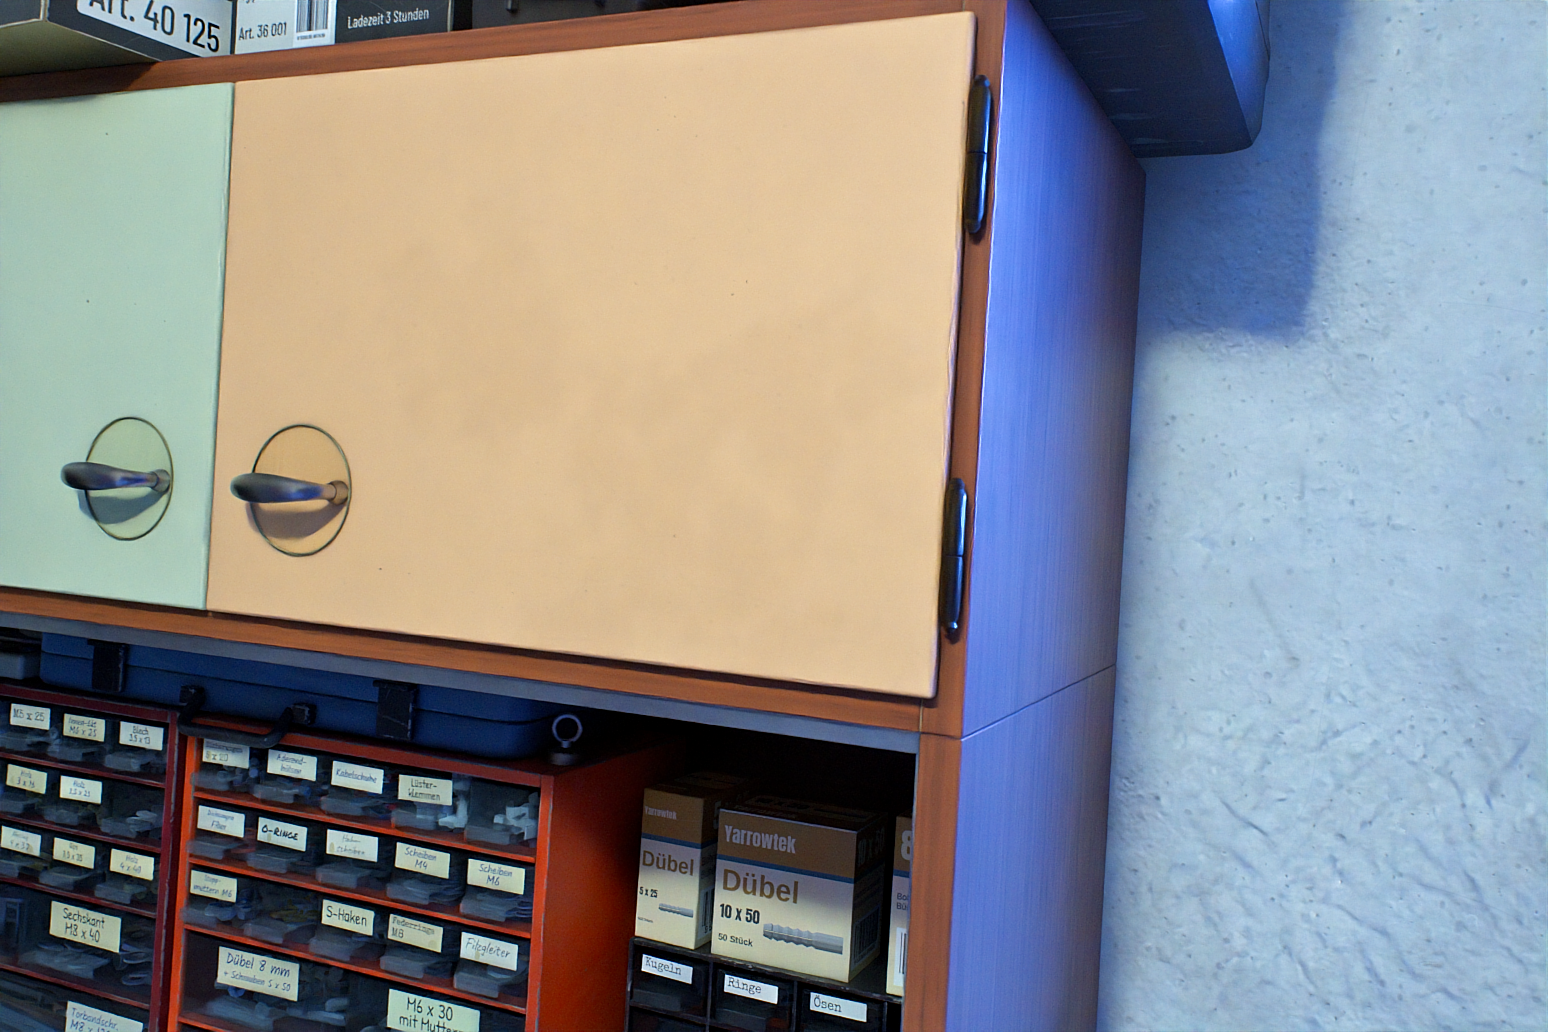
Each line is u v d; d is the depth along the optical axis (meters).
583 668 0.601
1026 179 0.568
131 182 0.717
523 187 0.612
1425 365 0.759
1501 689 0.739
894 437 0.533
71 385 0.733
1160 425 0.819
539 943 0.715
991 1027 0.592
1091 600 0.743
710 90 0.572
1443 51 0.759
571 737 0.783
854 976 0.727
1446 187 0.756
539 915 0.716
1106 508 0.768
